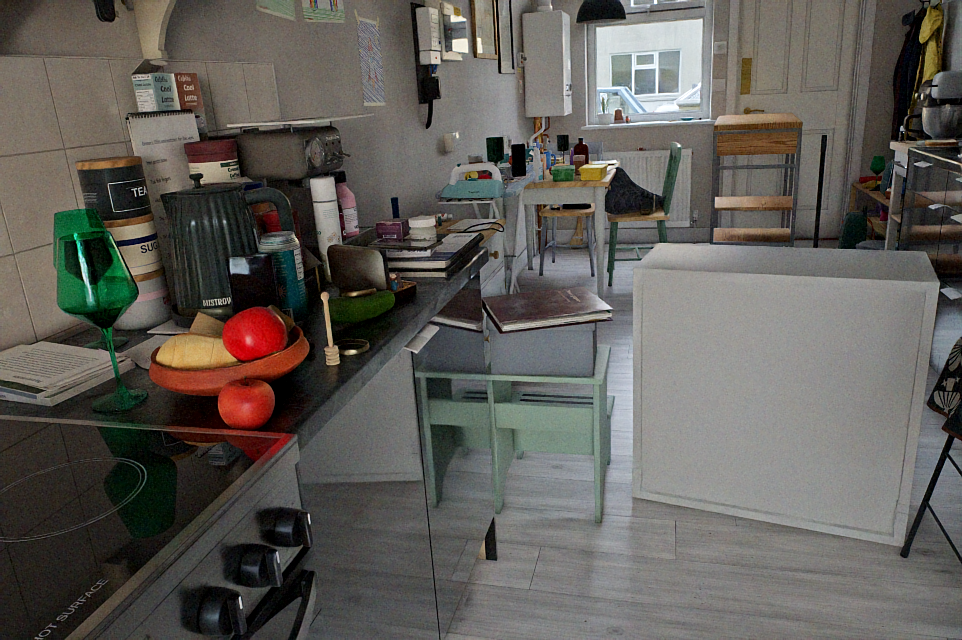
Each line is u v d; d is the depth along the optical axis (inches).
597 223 162.14
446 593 61.70
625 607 72.14
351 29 95.39
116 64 54.73
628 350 140.42
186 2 62.93
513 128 194.82
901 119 193.31
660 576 76.28
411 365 52.25
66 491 28.54
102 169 47.47
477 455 71.10
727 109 212.03
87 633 20.60
